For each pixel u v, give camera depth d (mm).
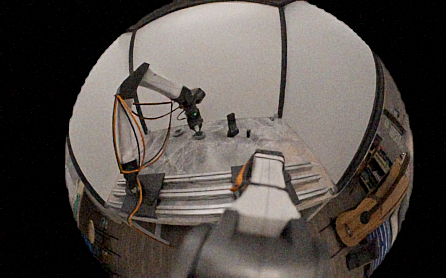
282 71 638
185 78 621
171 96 364
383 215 363
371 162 990
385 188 415
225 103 795
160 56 452
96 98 197
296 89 598
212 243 58
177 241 856
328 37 175
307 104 538
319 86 402
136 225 493
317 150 530
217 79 669
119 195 347
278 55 571
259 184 135
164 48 416
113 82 297
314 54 327
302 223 75
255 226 93
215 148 610
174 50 455
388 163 660
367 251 306
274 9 252
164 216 332
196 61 555
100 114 276
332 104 362
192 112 496
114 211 302
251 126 780
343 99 293
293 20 266
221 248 56
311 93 478
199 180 429
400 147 442
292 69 561
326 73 323
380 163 731
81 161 159
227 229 70
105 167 358
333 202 1084
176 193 384
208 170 500
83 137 165
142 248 705
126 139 254
